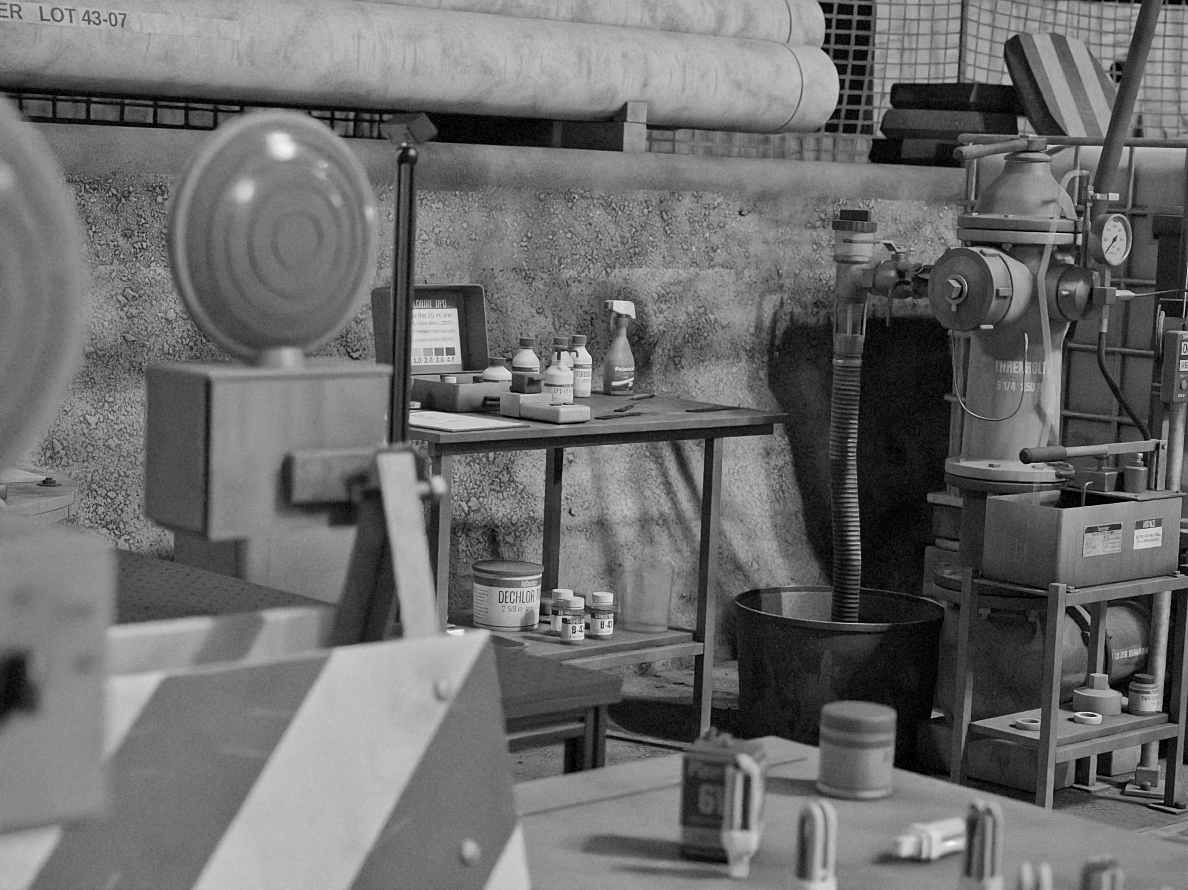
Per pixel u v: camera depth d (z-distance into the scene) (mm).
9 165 994
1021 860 2262
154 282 5722
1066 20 10526
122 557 3336
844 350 5624
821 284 7330
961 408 6733
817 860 2005
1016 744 5266
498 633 5361
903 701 5458
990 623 5263
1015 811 2438
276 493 1854
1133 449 5035
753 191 7088
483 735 1820
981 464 5241
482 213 6409
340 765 1728
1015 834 2352
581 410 5098
